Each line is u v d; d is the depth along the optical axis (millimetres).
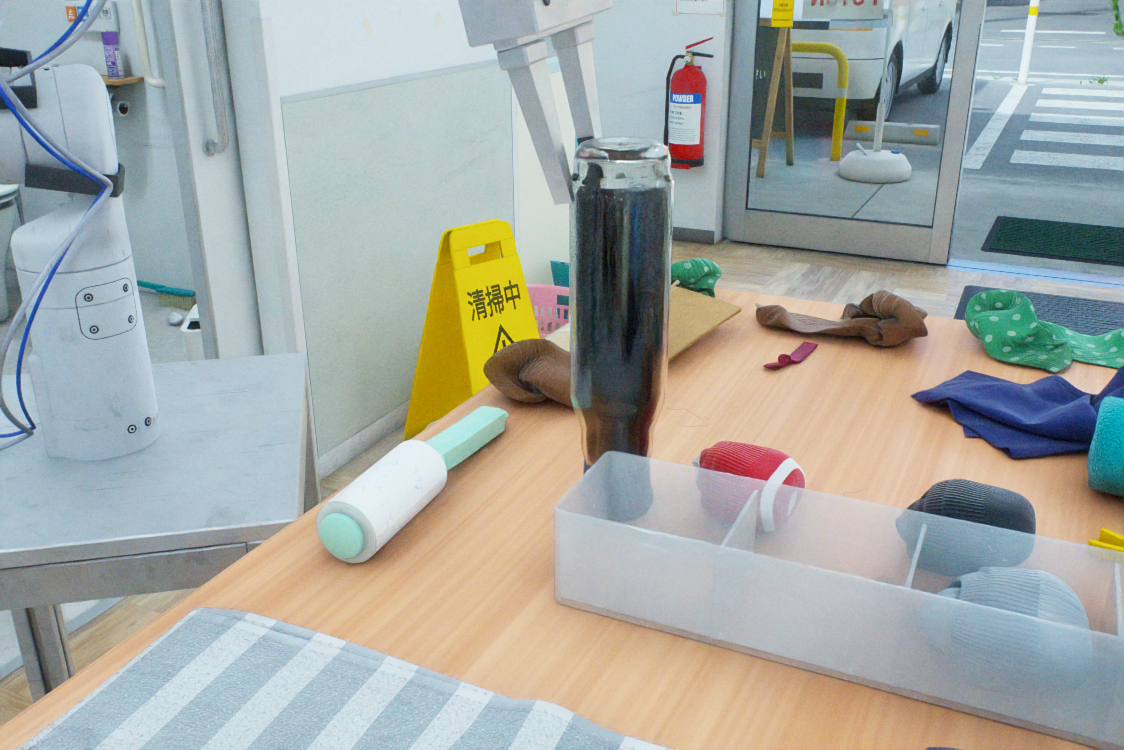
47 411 901
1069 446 855
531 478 823
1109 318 3516
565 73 697
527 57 622
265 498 845
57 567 789
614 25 4325
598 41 4379
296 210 2241
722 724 559
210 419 990
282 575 696
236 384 1070
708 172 4363
